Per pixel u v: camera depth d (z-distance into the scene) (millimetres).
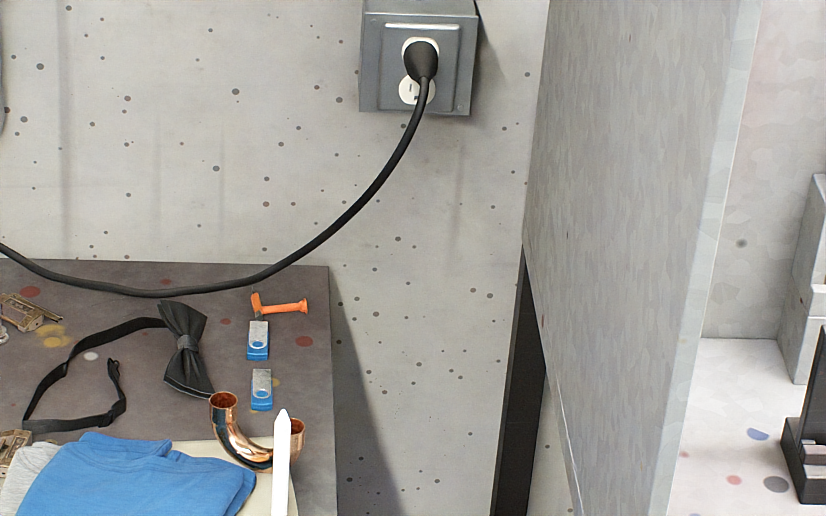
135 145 1886
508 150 1914
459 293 2007
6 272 1903
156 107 1864
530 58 1858
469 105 1817
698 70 1194
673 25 1268
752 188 1681
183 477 1621
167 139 1884
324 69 1851
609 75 1489
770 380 1723
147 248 1953
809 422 1577
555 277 1723
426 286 1999
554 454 2136
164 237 1947
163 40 1824
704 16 1182
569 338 1641
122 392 1732
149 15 1809
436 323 2027
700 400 1691
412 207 1944
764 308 1754
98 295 1881
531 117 1894
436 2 1787
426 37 1764
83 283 1854
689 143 1214
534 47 1851
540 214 1821
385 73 1782
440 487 2153
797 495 1593
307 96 1867
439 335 2035
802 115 1643
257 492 1655
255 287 1911
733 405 1689
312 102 1871
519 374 1989
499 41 1845
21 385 1756
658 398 1285
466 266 1988
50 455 1663
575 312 1615
